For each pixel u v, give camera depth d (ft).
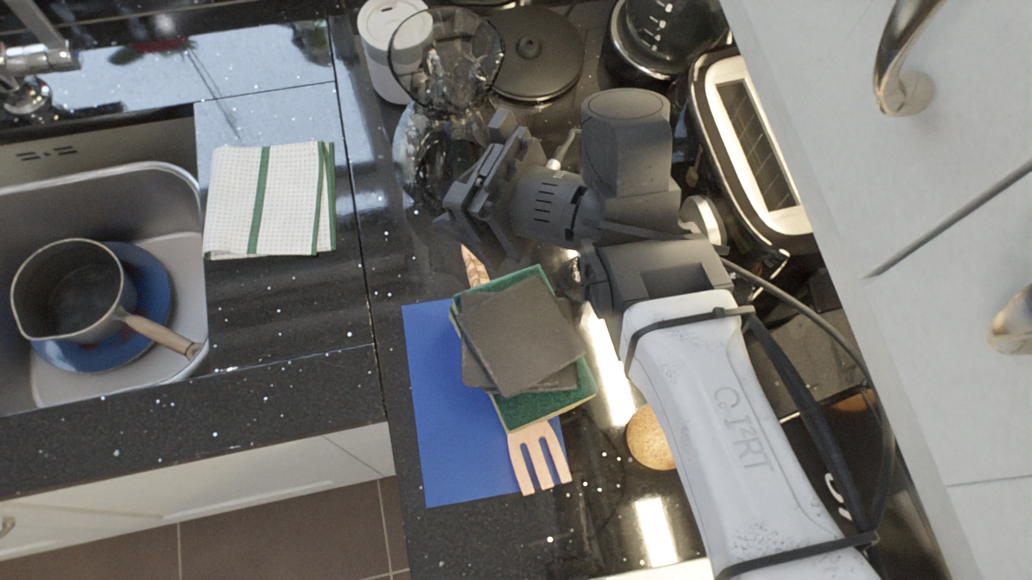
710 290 1.343
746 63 1.371
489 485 2.407
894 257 0.944
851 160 0.983
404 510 2.370
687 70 2.356
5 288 3.165
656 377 1.258
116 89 2.929
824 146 1.041
